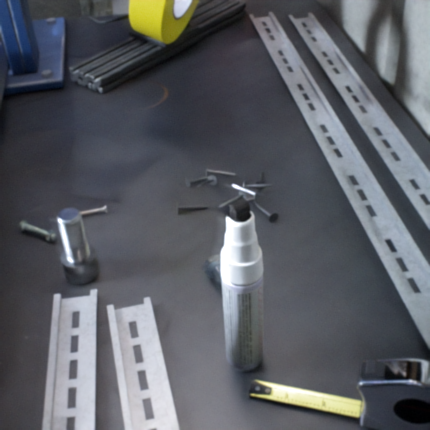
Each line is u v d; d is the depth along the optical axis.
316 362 0.483
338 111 0.761
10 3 0.792
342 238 0.588
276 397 0.456
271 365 0.483
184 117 0.770
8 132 0.766
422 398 0.403
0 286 0.565
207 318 0.523
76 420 0.455
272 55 0.868
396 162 0.673
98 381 0.481
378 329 0.504
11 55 0.832
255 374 0.478
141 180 0.675
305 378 0.473
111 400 0.467
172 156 0.707
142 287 0.554
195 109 0.783
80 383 0.479
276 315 0.521
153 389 0.471
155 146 0.724
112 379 0.482
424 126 0.736
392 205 0.621
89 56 0.914
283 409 0.454
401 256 0.565
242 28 0.959
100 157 0.713
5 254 0.597
